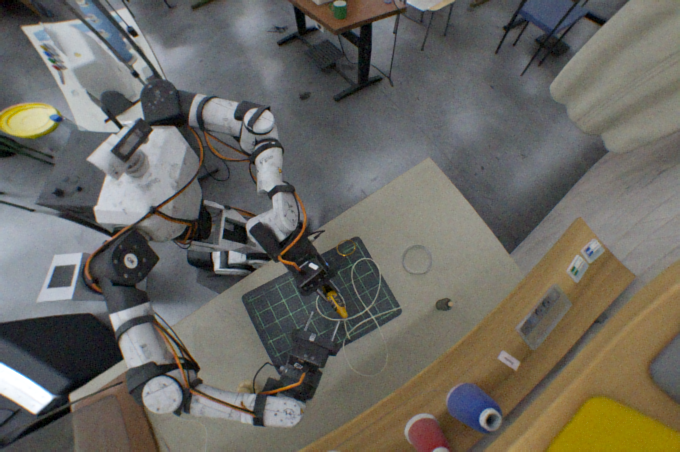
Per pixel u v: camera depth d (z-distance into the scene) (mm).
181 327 864
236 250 1083
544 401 182
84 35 1094
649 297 204
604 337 196
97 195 492
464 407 353
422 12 2391
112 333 1555
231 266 1395
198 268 1540
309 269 617
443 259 937
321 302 894
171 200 544
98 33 840
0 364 1130
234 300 898
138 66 1340
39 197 471
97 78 1081
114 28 1034
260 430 761
